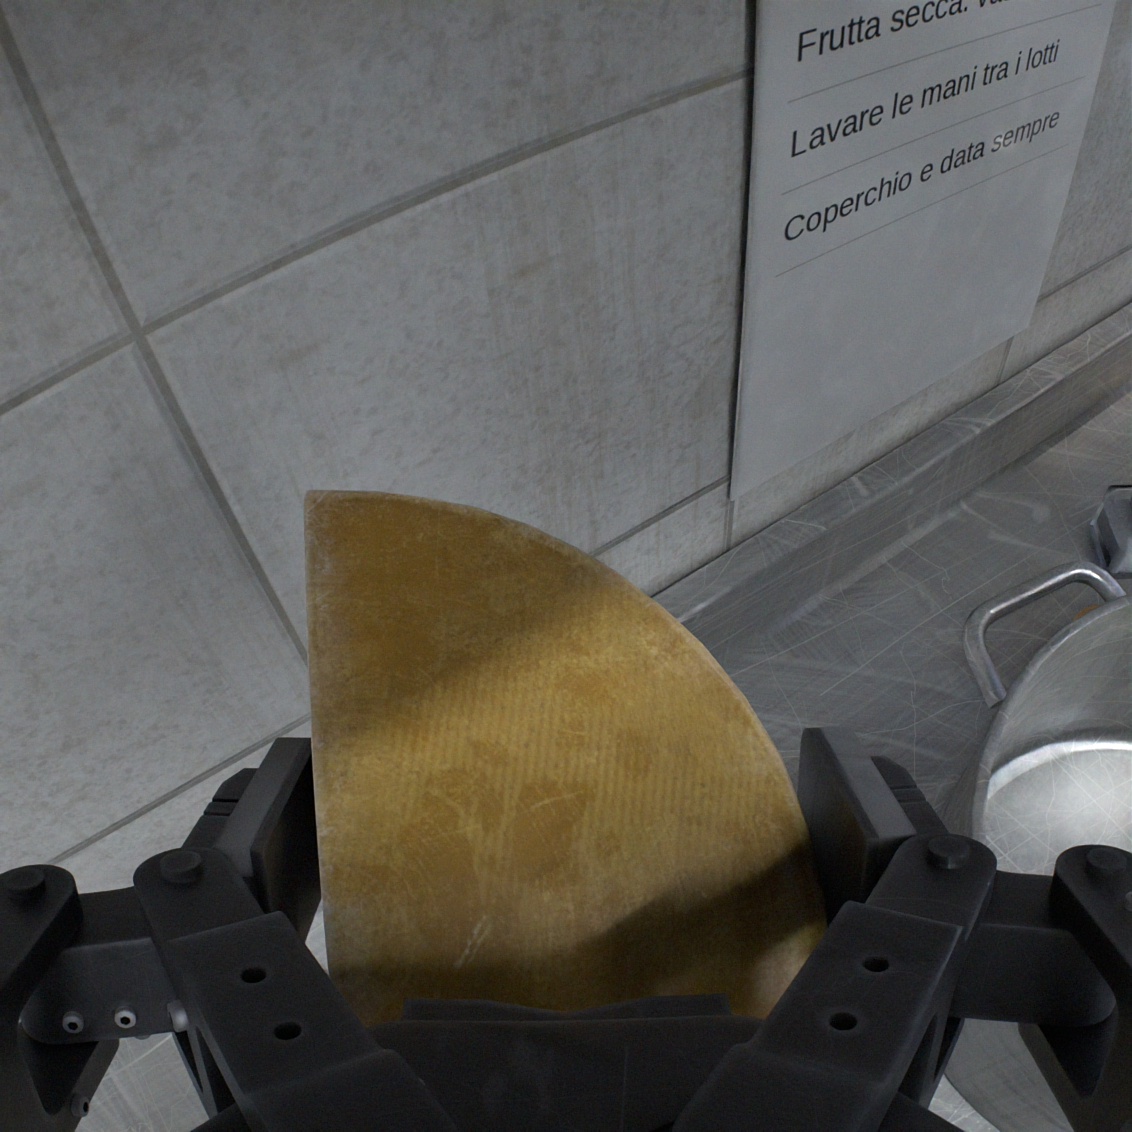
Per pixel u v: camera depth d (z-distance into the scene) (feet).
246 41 0.678
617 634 0.491
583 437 1.244
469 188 0.893
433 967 0.419
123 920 0.362
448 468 1.148
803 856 0.452
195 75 0.675
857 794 0.427
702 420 1.359
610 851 0.445
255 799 0.436
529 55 0.821
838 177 1.128
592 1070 0.272
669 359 1.229
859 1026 0.256
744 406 1.357
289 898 0.429
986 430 1.697
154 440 0.892
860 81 1.030
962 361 1.628
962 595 1.733
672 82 0.925
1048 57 1.171
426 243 0.912
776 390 1.373
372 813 0.445
